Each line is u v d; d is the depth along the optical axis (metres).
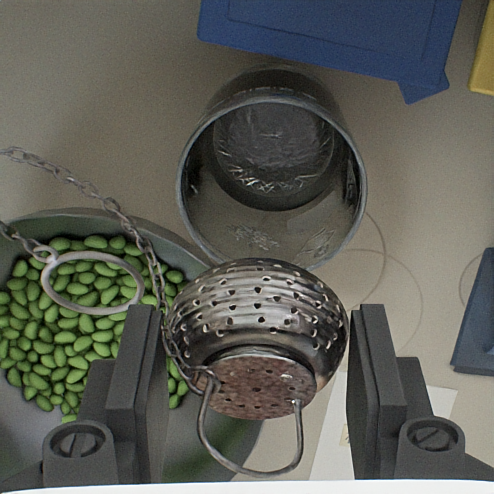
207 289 0.194
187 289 0.198
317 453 0.567
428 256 0.514
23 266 0.478
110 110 0.468
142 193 0.488
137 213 0.493
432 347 0.540
